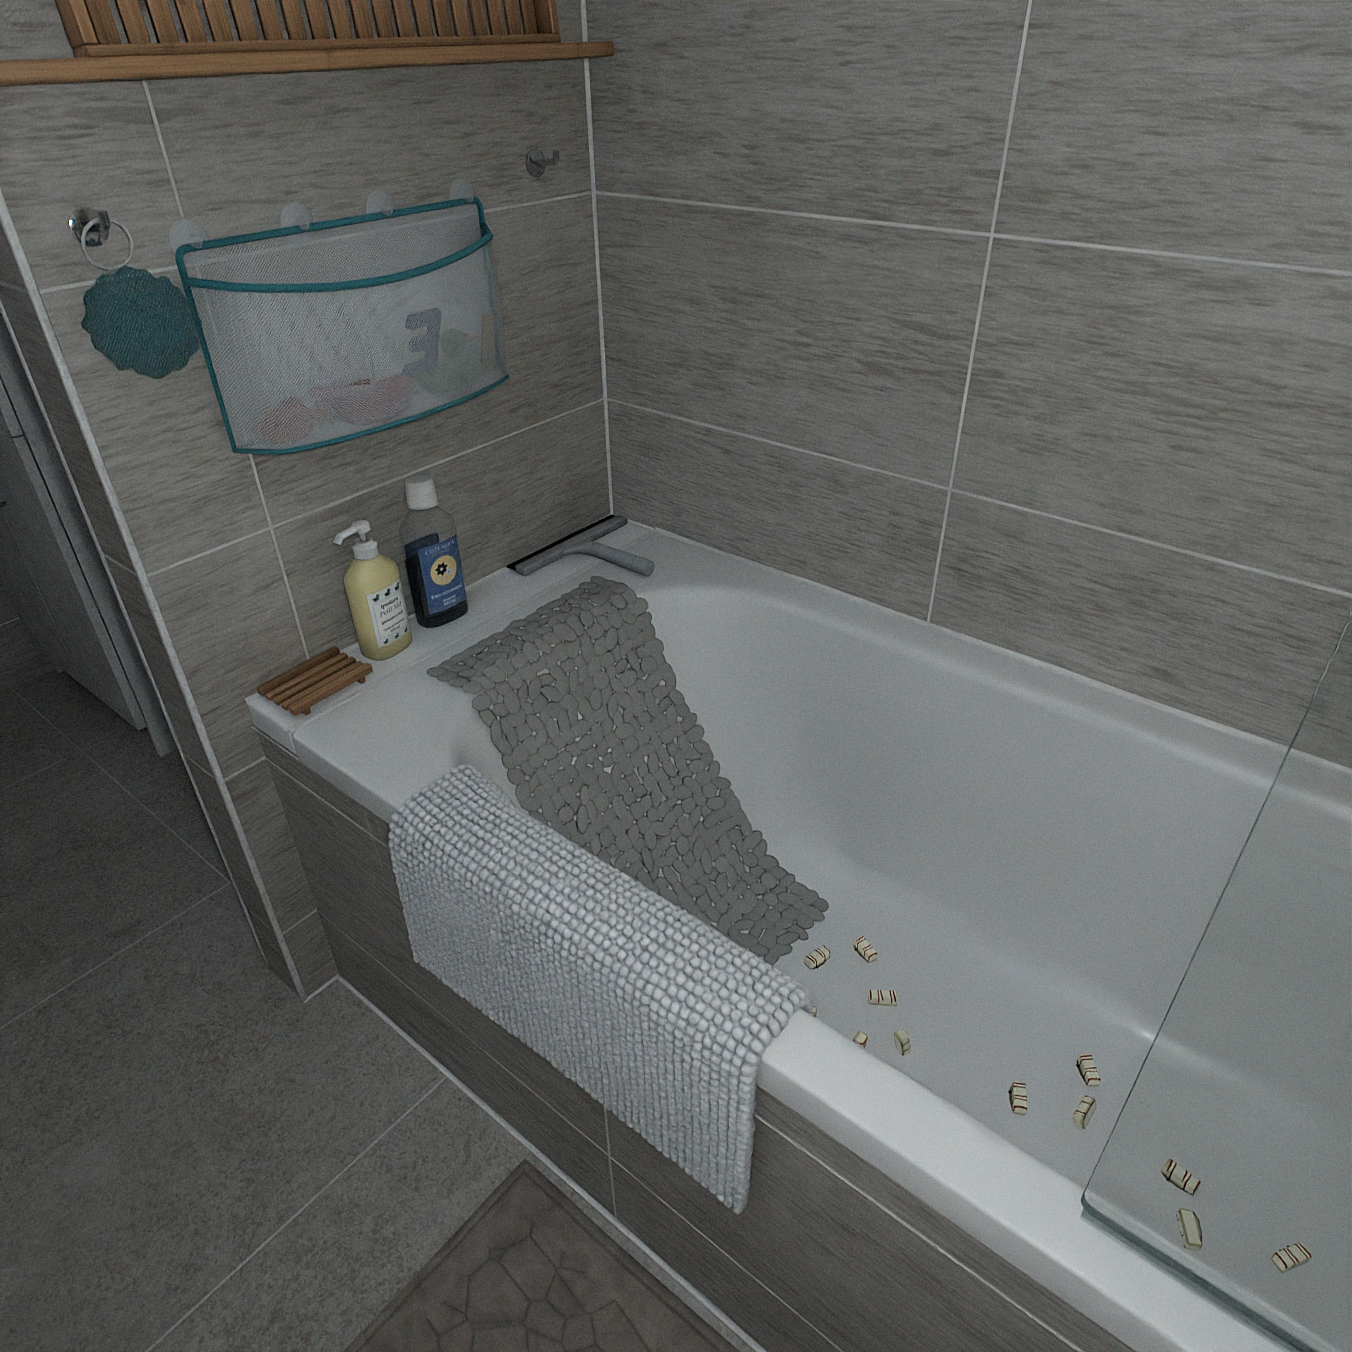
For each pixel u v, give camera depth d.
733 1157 0.839
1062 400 1.064
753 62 1.114
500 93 1.175
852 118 1.071
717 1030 0.778
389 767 1.083
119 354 0.943
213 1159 1.264
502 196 1.231
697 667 1.441
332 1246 1.171
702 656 1.440
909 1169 0.707
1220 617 1.061
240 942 1.565
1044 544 1.155
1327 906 1.050
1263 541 0.998
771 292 1.238
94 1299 1.126
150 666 1.172
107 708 2.116
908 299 1.125
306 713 1.170
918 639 1.290
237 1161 1.261
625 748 1.371
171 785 1.895
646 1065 0.865
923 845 1.378
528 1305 1.103
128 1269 1.153
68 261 0.882
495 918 0.932
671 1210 1.058
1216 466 0.994
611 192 1.330
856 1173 0.766
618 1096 0.941
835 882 1.466
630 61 1.217
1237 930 1.125
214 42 0.868
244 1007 1.460
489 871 0.928
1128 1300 0.621
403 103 1.081
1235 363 0.941
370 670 1.230
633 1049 0.873
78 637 1.880
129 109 0.877
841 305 1.183
